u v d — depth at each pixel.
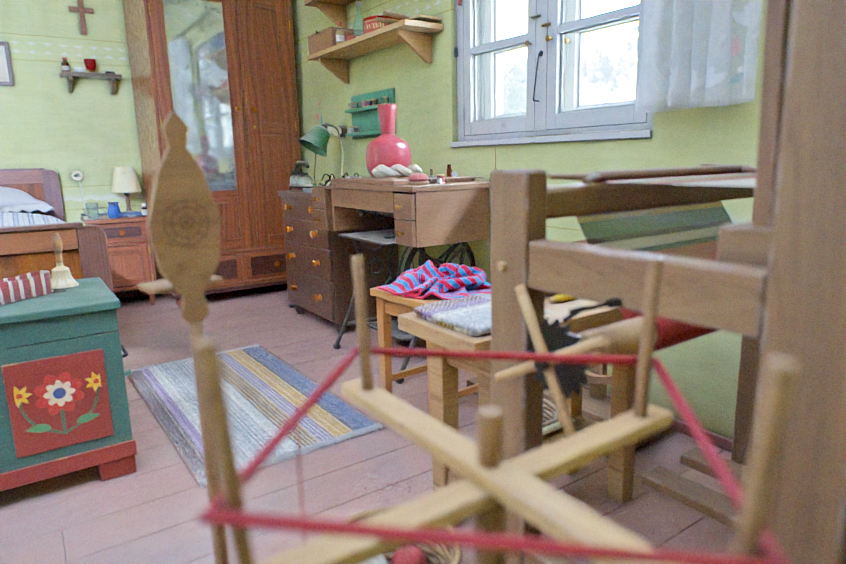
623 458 1.441
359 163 3.311
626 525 1.380
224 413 0.377
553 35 2.099
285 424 0.513
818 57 0.564
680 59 1.551
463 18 2.482
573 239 2.106
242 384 2.303
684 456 1.302
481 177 2.383
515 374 0.928
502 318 0.990
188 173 0.793
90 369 1.560
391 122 2.488
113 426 1.617
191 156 0.794
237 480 0.389
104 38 3.631
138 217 3.524
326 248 2.858
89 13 3.561
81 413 1.563
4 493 1.577
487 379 1.159
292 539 1.358
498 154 2.369
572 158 2.062
